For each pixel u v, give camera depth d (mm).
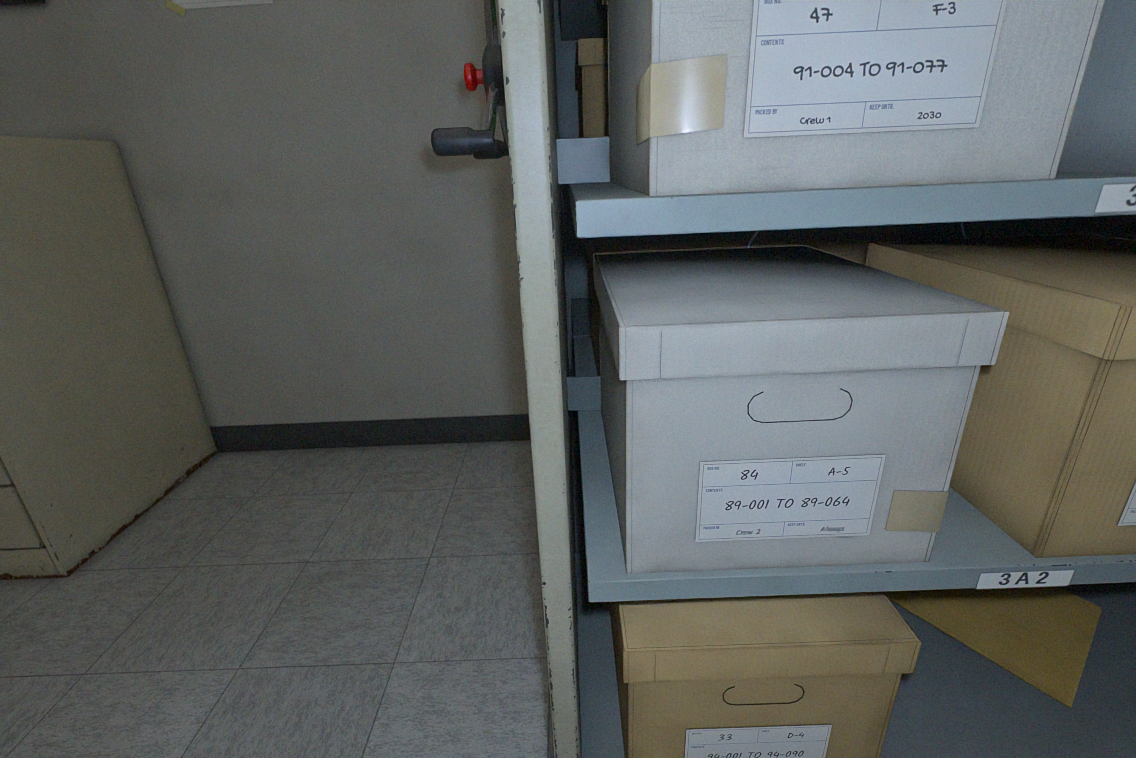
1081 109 475
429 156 1535
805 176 402
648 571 541
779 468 495
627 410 473
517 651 1059
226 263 1644
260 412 1834
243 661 1063
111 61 1440
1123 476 503
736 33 367
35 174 1273
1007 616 879
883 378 463
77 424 1355
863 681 602
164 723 948
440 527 1438
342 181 1558
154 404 1607
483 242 1626
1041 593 910
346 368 1776
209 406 1824
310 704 970
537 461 474
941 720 755
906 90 379
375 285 1673
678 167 399
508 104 369
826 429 481
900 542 530
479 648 1069
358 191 1569
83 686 1025
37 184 1277
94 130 1503
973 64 373
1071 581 537
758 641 580
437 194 1574
